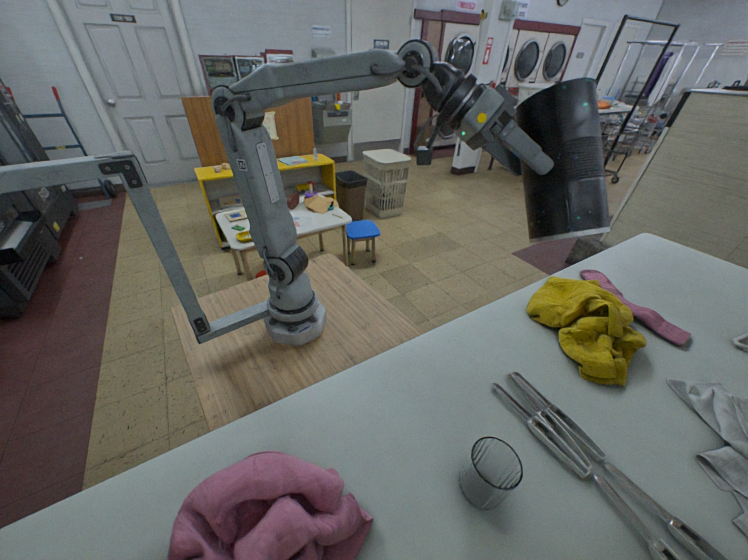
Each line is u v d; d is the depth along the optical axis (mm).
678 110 1791
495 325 734
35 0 2567
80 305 1991
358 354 796
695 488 461
